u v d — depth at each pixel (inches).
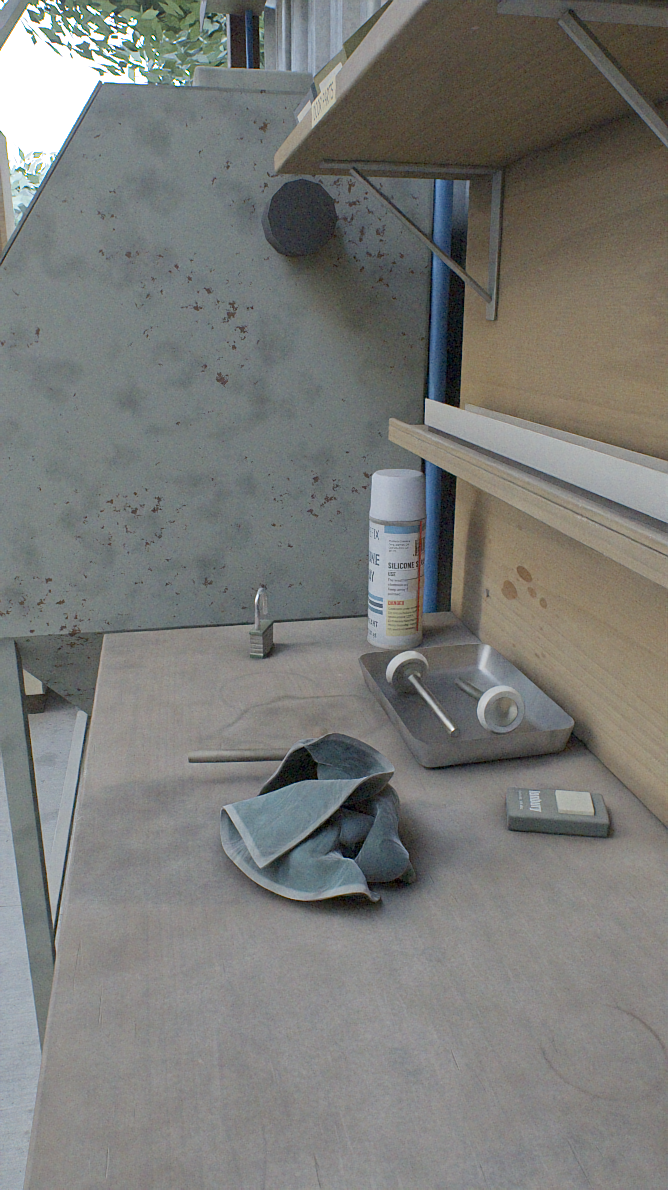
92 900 22.54
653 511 20.80
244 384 42.27
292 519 44.78
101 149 38.02
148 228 39.35
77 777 69.45
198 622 45.42
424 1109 16.61
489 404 37.76
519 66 20.55
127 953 20.67
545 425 32.40
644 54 19.49
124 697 34.52
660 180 24.18
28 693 108.20
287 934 21.35
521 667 35.96
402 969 20.21
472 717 32.62
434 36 18.37
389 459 44.86
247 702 34.13
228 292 40.86
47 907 49.13
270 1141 15.94
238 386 42.25
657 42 18.61
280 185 39.92
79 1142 15.89
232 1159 15.59
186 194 39.24
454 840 25.21
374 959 20.53
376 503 38.13
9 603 43.15
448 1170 15.40
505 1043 18.14
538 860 24.29
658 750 26.02
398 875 22.63
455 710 33.19
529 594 34.74
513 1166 15.48
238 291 40.94
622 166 26.07
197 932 21.40
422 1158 15.63
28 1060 59.85
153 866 23.96
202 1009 19.01
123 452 42.09
